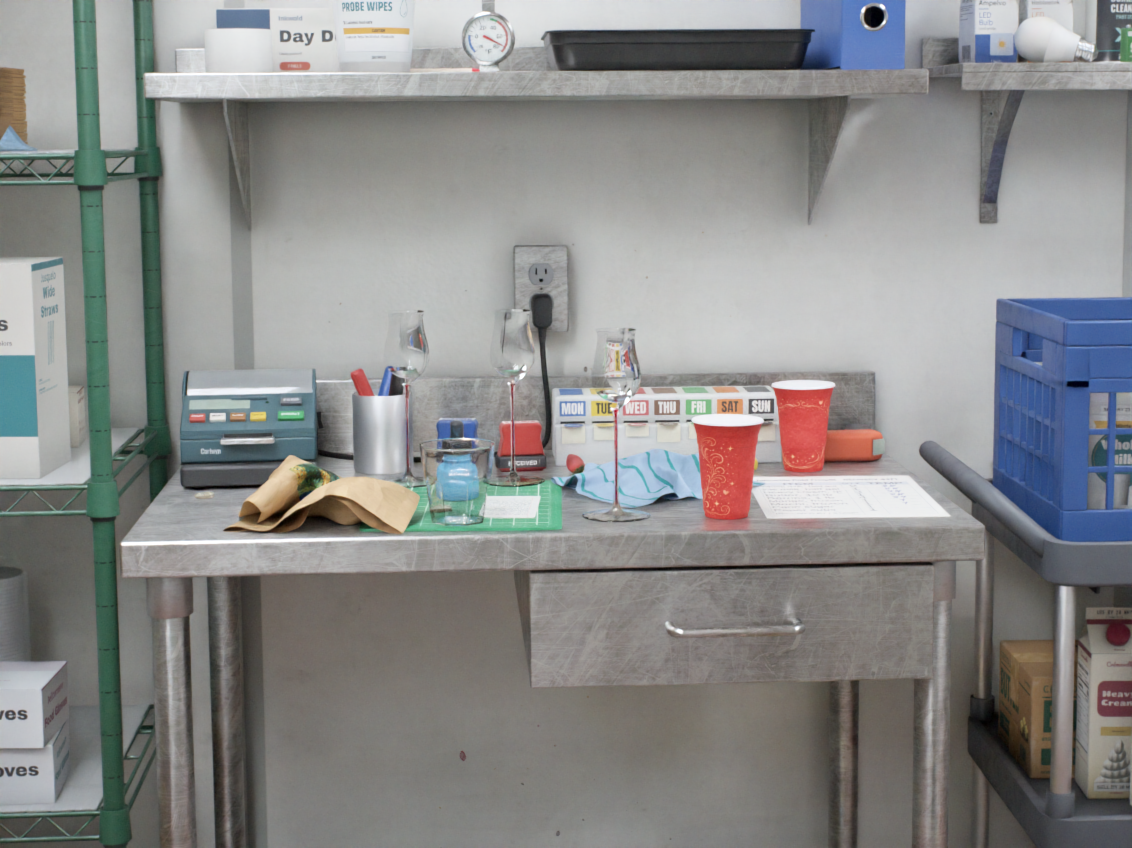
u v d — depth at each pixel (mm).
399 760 2822
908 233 2775
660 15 2715
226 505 2357
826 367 2791
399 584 2790
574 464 2534
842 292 2779
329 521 2256
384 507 2189
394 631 2798
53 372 2364
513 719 2825
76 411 2534
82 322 2716
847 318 2784
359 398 2557
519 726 2827
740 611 2207
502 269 2744
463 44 2493
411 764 2823
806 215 2763
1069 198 2784
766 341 2781
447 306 2746
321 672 2798
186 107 2689
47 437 2338
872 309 2785
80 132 2221
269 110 2697
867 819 2878
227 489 2463
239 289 2723
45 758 2342
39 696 2320
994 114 2758
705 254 2760
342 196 2718
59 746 2390
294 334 2737
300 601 2784
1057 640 2370
